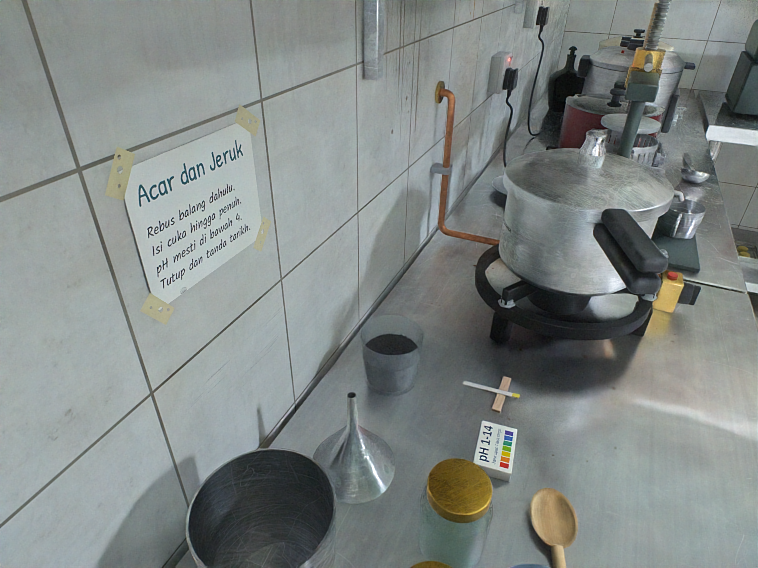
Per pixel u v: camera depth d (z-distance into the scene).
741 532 0.554
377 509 0.571
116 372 0.398
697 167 1.487
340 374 0.750
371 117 0.710
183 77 0.389
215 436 0.546
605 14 2.320
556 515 0.564
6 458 0.331
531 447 0.645
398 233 0.931
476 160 1.372
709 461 0.631
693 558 0.530
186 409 0.489
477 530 0.552
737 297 0.931
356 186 0.719
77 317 0.354
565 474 0.612
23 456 0.342
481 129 1.338
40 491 0.361
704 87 2.305
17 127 0.289
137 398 0.426
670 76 1.544
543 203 0.687
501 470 0.597
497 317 0.791
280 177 0.541
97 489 0.409
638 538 0.547
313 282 0.669
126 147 0.358
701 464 0.627
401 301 0.906
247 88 0.459
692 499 0.587
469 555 0.529
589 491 0.594
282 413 0.677
